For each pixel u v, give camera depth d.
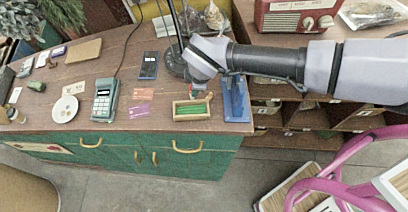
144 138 0.742
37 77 1.188
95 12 0.912
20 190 1.525
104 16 0.918
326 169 0.250
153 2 0.681
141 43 0.764
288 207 0.442
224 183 0.997
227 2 0.480
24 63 1.323
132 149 0.913
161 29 0.678
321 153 0.501
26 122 1.108
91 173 1.757
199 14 0.574
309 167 0.486
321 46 0.089
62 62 1.080
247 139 0.883
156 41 0.714
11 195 1.445
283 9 0.231
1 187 1.391
